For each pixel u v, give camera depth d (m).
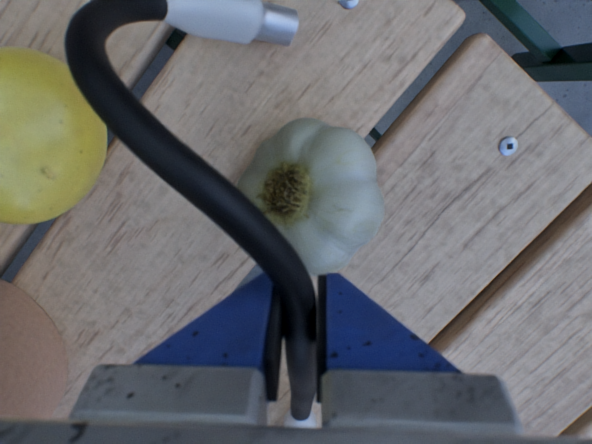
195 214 0.171
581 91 0.857
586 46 0.605
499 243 0.175
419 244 0.175
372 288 0.180
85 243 0.174
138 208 0.170
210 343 0.087
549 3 0.814
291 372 0.111
